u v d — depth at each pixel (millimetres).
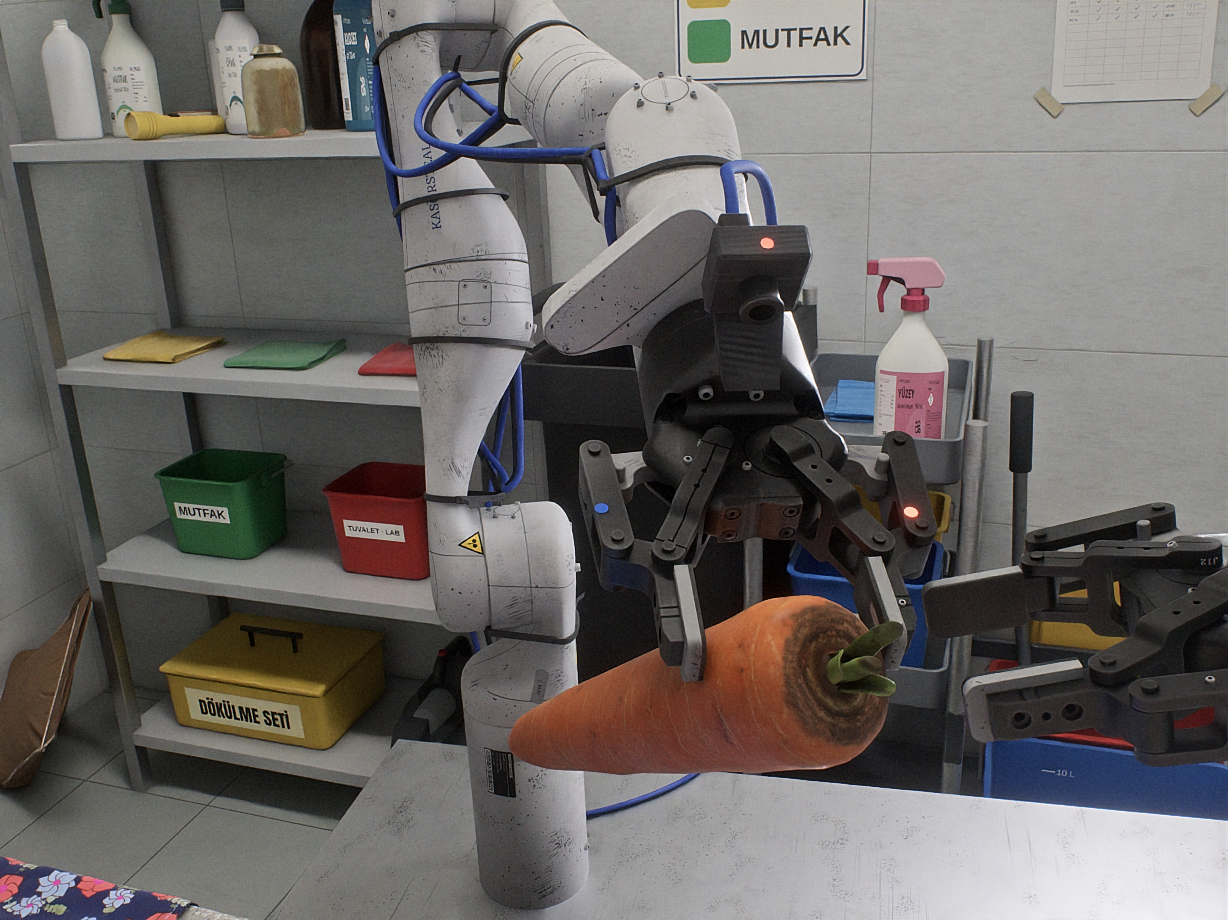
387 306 2117
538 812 885
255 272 2184
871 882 930
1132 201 1664
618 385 1464
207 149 1734
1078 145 1662
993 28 1646
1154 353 1723
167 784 2295
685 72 1801
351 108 1769
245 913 1935
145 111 1803
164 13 2062
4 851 2111
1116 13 1588
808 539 452
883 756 2044
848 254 1819
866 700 382
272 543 2160
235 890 1990
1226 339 1685
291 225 2125
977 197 1730
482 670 877
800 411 474
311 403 2244
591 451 448
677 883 938
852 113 1747
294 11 1981
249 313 2220
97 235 2273
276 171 2097
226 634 2315
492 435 2137
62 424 2012
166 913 651
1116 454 1790
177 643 2579
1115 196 1669
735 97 1794
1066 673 360
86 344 2375
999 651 1680
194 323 2269
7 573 2364
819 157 1784
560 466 1565
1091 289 1722
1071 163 1673
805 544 454
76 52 1851
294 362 1909
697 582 1562
